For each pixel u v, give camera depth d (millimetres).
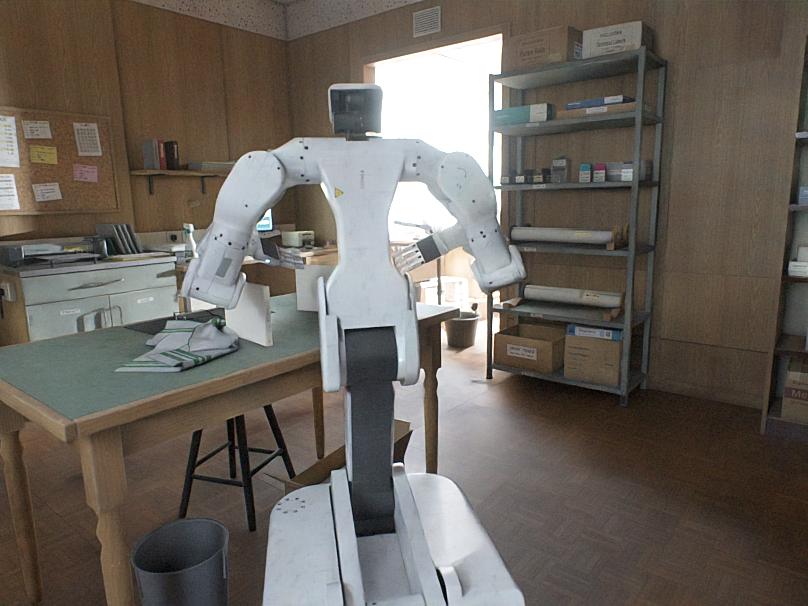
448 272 6512
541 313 3235
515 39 3127
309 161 1189
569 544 1841
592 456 2456
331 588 1079
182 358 1401
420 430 2768
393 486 1416
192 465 2027
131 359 1410
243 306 1574
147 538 1485
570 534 1895
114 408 1072
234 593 1642
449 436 2692
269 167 1156
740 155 2842
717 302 3015
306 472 1978
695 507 2042
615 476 2278
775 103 2717
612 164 3085
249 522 1944
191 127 4205
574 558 1769
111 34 3702
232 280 1232
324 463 2067
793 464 2348
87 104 3630
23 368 1351
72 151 3575
